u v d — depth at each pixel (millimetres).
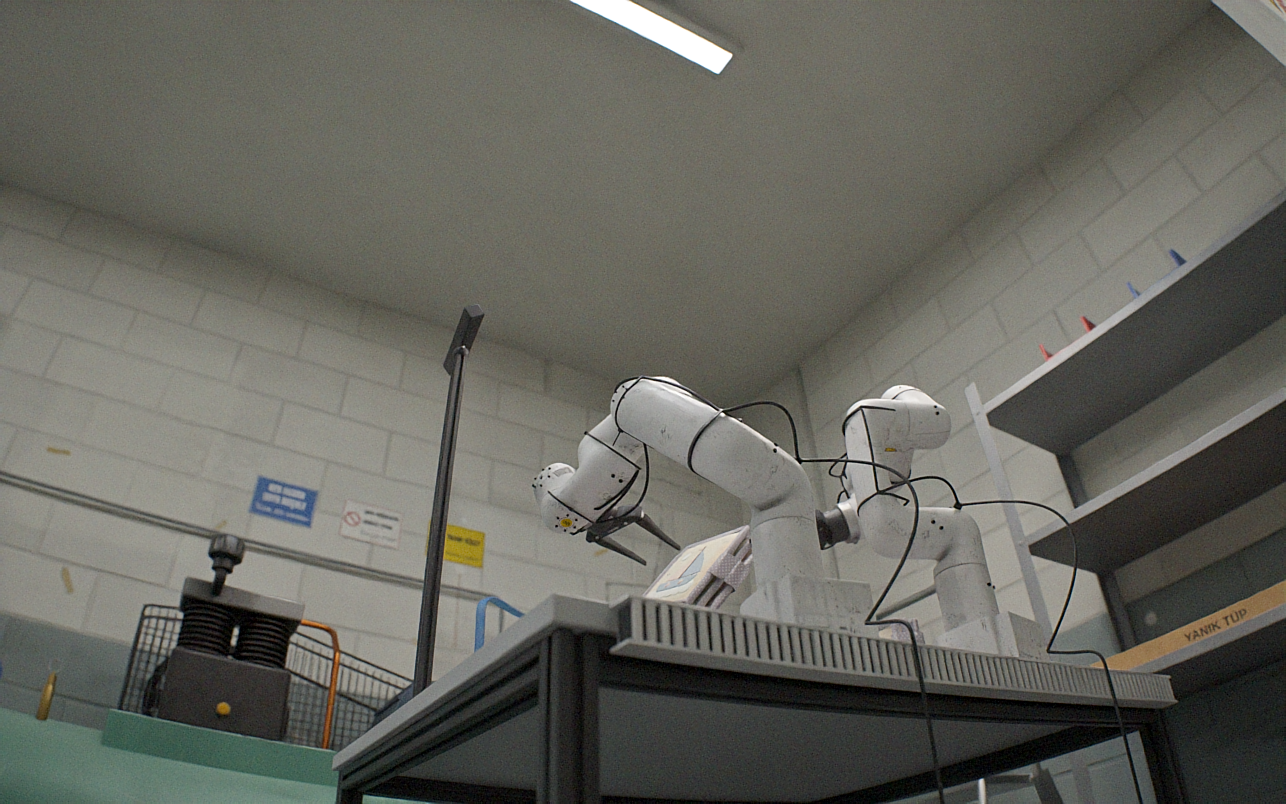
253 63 2231
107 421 2292
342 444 2726
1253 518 1650
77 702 1824
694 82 2384
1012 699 878
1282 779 1378
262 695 1649
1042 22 2166
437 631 2530
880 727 999
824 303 3228
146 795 1292
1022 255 2572
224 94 2311
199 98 2312
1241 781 1459
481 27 2200
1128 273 2171
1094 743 1113
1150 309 1667
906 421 1212
